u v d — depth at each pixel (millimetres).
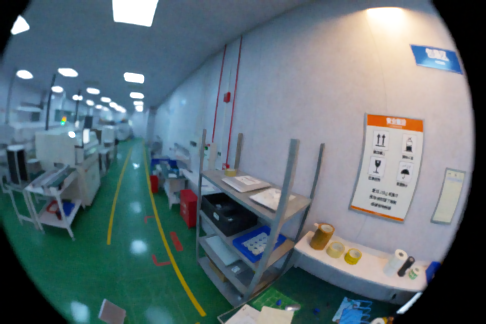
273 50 1201
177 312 569
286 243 860
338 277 480
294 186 986
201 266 1246
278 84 1164
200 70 2740
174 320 456
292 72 1040
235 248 812
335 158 750
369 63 513
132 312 355
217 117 1992
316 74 863
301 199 829
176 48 2045
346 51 636
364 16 418
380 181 474
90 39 1147
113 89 4611
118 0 673
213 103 2123
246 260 696
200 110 2375
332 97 774
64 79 2281
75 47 1129
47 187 629
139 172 4317
